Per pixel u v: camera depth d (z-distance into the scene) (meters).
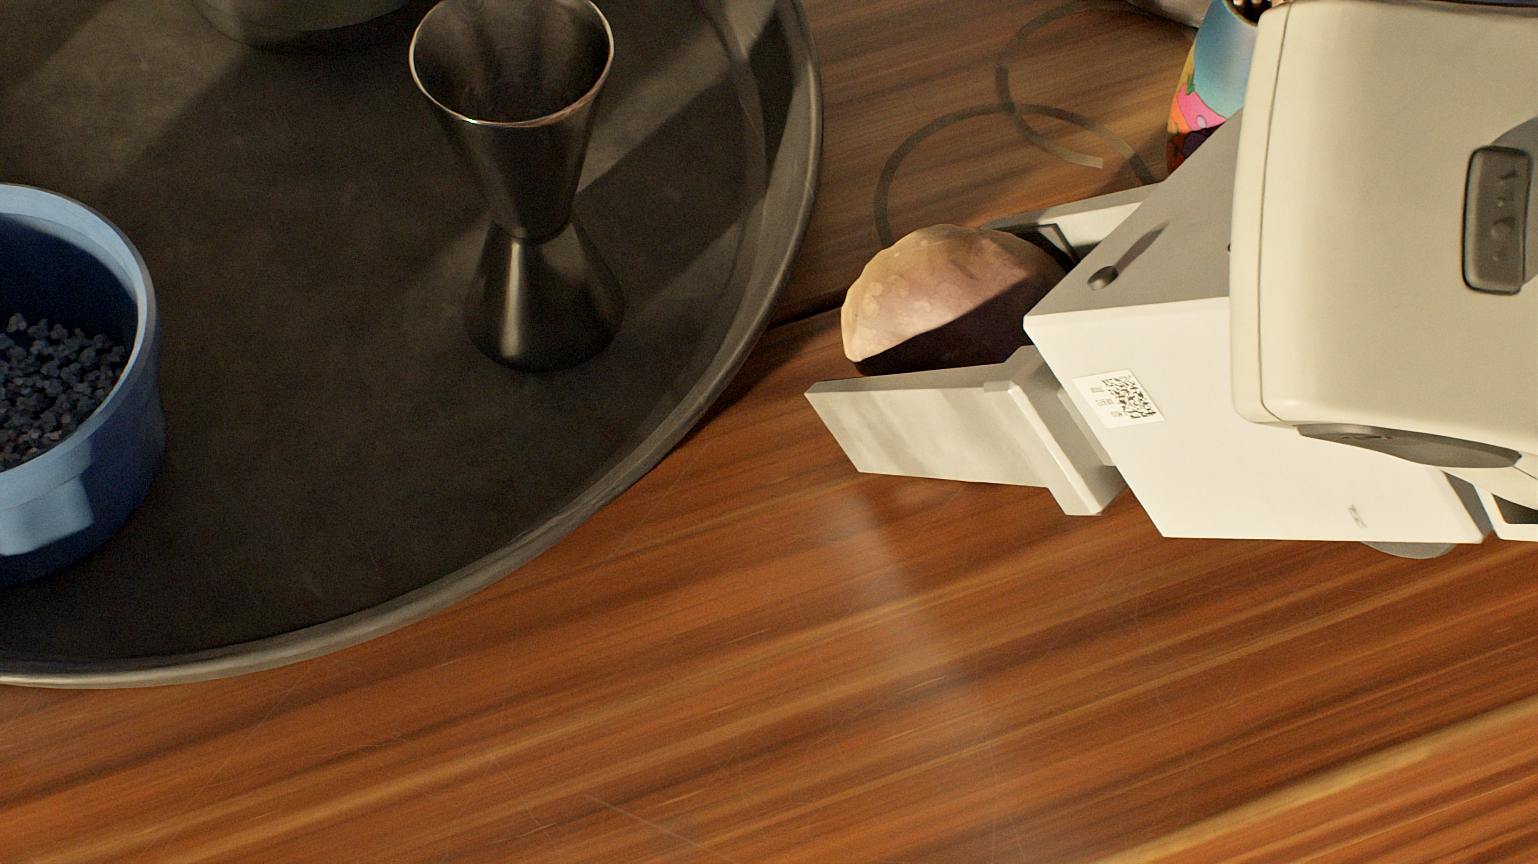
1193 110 0.632
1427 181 0.406
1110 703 0.609
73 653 0.612
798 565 0.630
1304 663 0.615
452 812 0.593
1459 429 0.407
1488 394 0.408
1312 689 0.611
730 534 0.635
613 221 0.685
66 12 0.728
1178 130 0.640
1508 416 0.409
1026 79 0.719
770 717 0.607
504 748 0.602
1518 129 0.410
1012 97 0.715
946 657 0.616
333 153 0.699
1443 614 0.622
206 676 0.605
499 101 0.629
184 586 0.622
